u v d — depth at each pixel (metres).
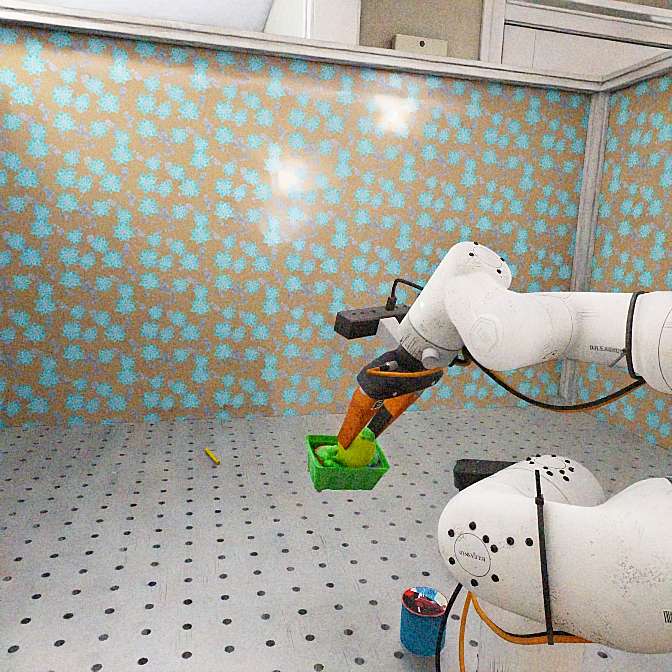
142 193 1.410
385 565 0.883
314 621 0.748
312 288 1.558
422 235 1.611
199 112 1.410
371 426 0.787
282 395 1.590
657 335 0.431
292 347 1.573
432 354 0.611
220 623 0.737
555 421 1.653
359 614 0.765
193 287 1.479
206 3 2.321
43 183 1.352
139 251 1.431
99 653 0.676
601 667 0.685
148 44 1.356
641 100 1.528
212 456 1.270
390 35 1.688
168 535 0.946
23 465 1.202
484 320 0.533
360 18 1.658
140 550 0.899
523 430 1.561
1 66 1.290
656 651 0.354
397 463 1.293
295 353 1.578
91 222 1.392
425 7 1.700
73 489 1.100
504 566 0.415
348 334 0.670
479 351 0.539
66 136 1.347
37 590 0.789
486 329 0.531
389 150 1.545
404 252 1.606
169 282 1.462
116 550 0.896
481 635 0.541
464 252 0.577
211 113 1.417
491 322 0.527
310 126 1.482
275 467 1.244
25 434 1.383
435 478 1.218
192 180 1.433
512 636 0.455
